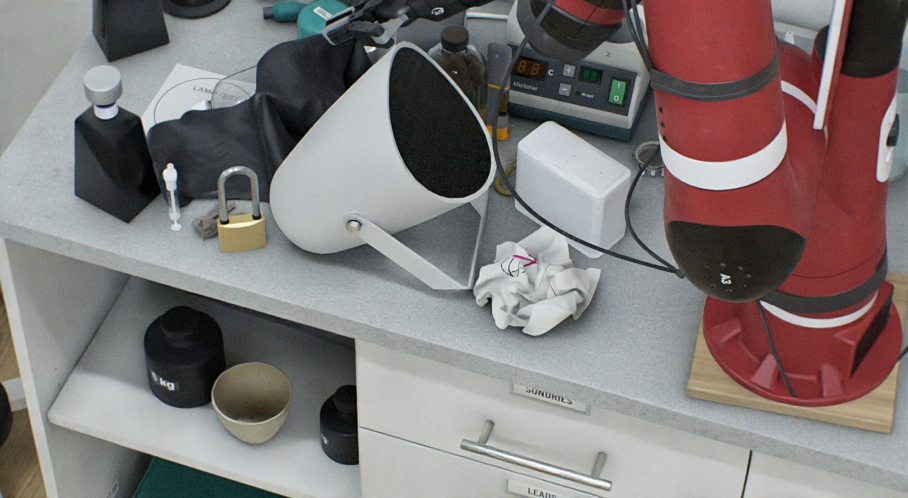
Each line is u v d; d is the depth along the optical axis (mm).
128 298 2810
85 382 2712
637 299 2265
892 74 1916
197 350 2641
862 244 2054
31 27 2965
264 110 2338
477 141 2223
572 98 2409
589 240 2285
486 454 2285
